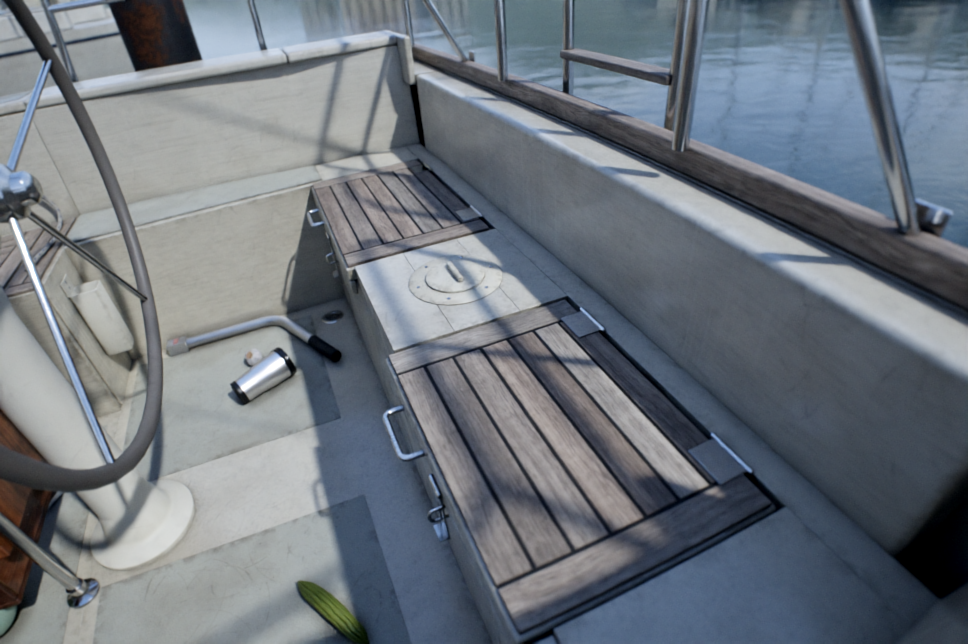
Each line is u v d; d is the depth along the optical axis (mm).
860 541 523
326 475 1179
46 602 961
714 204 674
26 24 840
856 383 495
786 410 593
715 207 666
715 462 620
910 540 490
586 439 673
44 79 857
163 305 1543
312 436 1279
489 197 1293
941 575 547
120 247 1403
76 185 1483
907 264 491
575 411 713
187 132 1509
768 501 572
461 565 923
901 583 483
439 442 689
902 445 465
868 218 522
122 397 1437
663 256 729
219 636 895
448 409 738
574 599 507
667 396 735
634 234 778
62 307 1243
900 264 498
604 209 833
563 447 665
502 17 1080
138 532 1023
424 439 706
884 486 495
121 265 1430
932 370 420
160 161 1524
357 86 1589
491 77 1261
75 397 882
